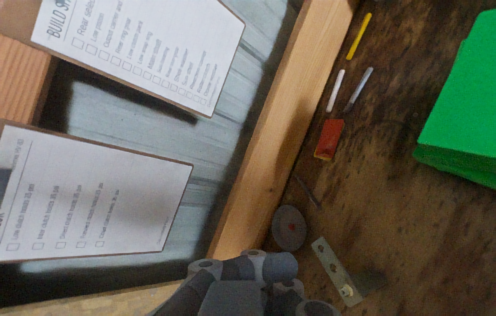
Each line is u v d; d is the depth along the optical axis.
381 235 0.389
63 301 0.356
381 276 0.363
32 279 0.428
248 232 0.581
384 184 0.409
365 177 0.442
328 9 0.525
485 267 0.280
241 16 0.534
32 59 0.255
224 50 0.387
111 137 0.440
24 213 0.285
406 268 0.347
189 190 0.584
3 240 0.280
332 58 0.586
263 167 0.545
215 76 0.391
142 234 0.393
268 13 0.576
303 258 0.509
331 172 0.512
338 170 0.498
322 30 0.533
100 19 0.276
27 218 0.288
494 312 0.265
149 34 0.312
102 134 0.428
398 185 0.389
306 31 0.502
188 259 0.648
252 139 0.528
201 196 0.612
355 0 0.575
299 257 0.519
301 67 0.525
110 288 0.527
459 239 0.307
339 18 0.558
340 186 0.483
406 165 0.388
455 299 0.294
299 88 0.542
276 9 0.586
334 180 0.500
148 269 0.579
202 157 0.578
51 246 0.313
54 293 0.456
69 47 0.266
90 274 0.492
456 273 0.300
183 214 0.593
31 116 0.270
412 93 0.413
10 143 0.259
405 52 0.447
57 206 0.304
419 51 0.425
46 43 0.253
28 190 0.281
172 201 0.410
